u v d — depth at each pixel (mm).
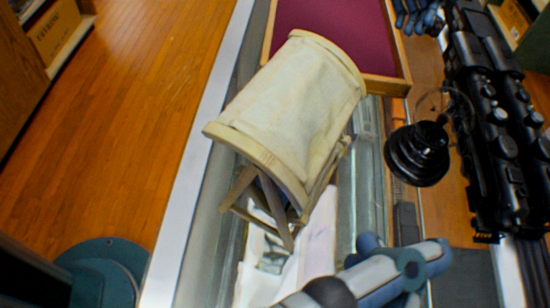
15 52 1278
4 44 1207
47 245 1206
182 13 2162
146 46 1938
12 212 1259
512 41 2242
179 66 1863
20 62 1320
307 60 329
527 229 391
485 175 401
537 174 386
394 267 118
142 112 1647
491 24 587
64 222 1272
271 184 282
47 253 1188
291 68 319
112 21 2056
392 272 117
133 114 1634
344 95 343
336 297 104
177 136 1586
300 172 275
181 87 1771
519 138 427
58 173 1396
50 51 1614
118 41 1944
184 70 1848
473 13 596
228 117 271
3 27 1184
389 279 115
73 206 1318
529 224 391
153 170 1467
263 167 261
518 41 2211
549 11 1847
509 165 376
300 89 302
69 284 982
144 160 1490
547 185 371
